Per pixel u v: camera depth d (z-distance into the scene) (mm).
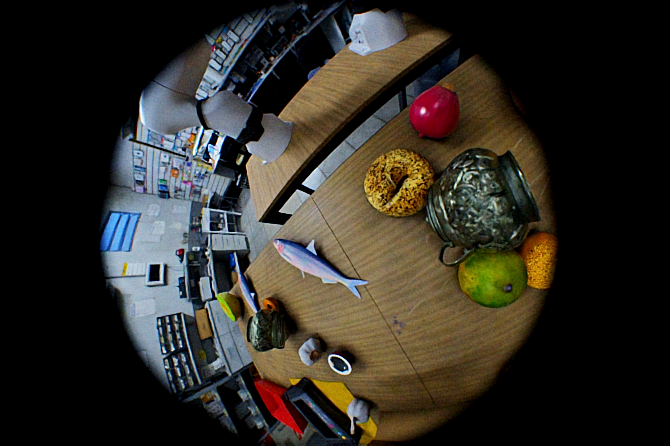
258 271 401
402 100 557
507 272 67
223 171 1980
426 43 137
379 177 176
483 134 115
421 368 134
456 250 140
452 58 294
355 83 243
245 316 466
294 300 298
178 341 817
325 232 263
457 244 103
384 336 179
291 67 1269
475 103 114
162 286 1048
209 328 1056
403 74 184
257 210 417
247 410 761
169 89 103
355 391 184
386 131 206
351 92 248
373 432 134
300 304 286
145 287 861
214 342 1080
